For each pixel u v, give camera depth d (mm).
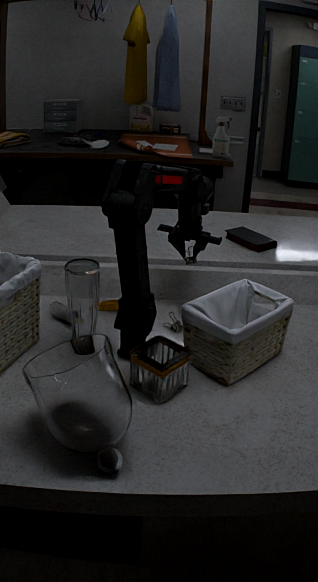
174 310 1329
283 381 1059
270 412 964
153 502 774
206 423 930
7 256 1099
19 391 986
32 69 3602
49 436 874
